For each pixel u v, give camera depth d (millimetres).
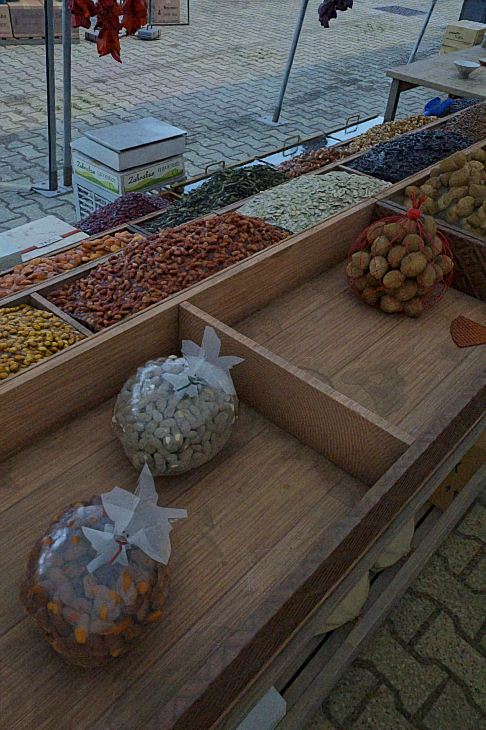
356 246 1033
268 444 743
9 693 503
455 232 1022
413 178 1194
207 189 1772
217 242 1102
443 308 1012
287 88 5467
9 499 652
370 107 5194
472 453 1662
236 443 740
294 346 901
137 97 4949
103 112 4594
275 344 901
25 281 1399
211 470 704
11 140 4020
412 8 9556
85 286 1125
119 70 5532
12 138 4049
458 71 3174
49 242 1834
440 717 1414
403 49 7120
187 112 4732
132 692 510
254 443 742
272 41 6949
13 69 5311
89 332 1028
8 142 3990
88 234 1968
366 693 1445
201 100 5012
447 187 1110
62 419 733
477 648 1552
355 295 1024
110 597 470
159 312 776
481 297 1035
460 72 3160
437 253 957
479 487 1088
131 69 5587
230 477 698
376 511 581
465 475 1715
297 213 1333
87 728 487
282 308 977
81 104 4703
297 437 750
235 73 5741
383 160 1684
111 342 733
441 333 954
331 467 721
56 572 489
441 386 853
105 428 744
